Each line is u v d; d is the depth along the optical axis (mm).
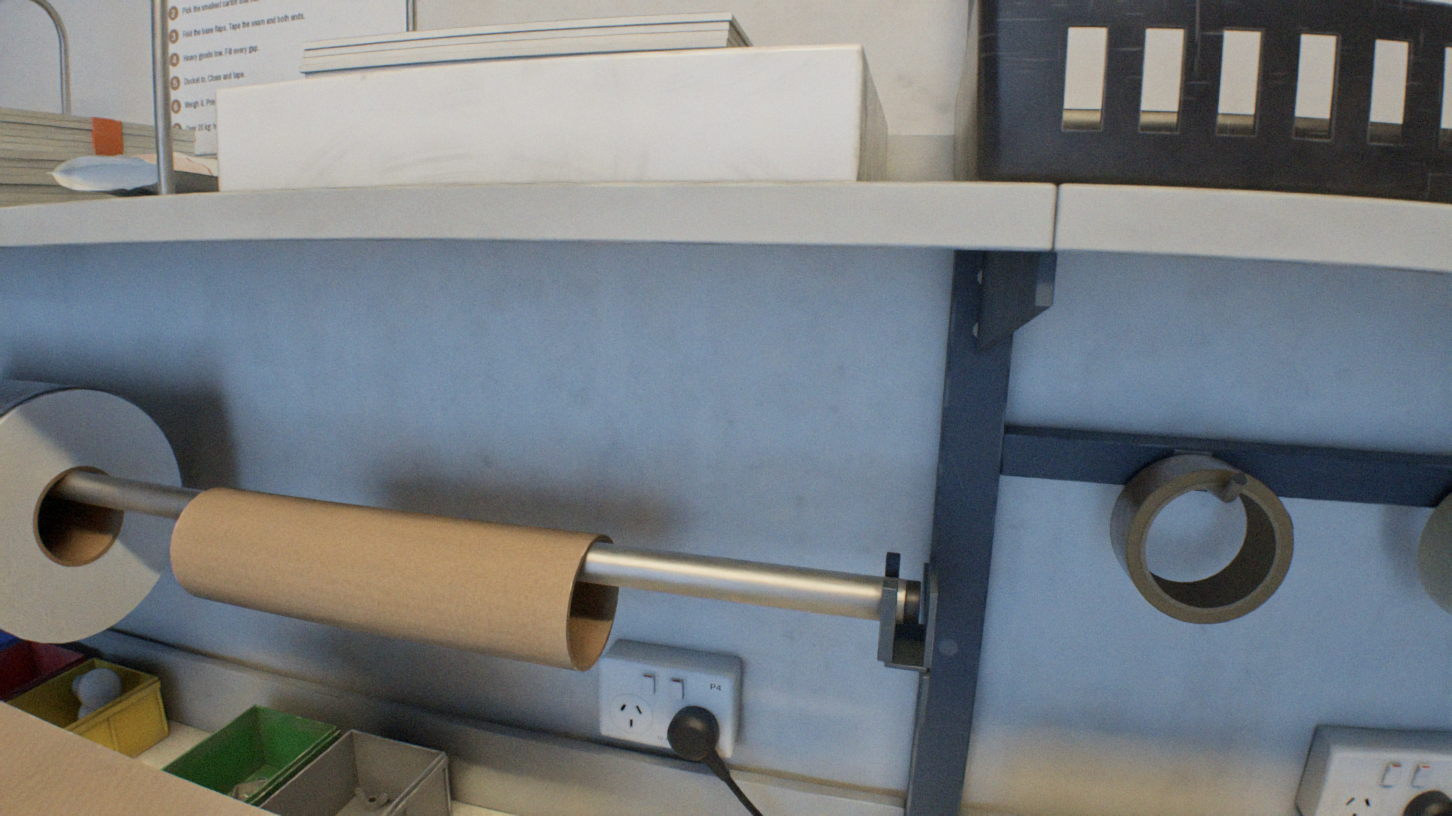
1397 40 218
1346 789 519
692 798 683
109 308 789
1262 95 233
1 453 540
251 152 359
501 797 740
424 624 478
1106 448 518
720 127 300
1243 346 523
